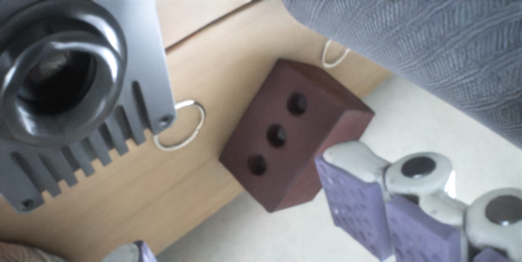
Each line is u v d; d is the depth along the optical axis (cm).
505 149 34.2
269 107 22.8
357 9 13.7
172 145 21.2
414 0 11.9
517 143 12.2
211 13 17.2
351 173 8.7
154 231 25.7
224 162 24.7
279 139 23.7
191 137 21.7
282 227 31.6
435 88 13.8
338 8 14.4
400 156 34.7
